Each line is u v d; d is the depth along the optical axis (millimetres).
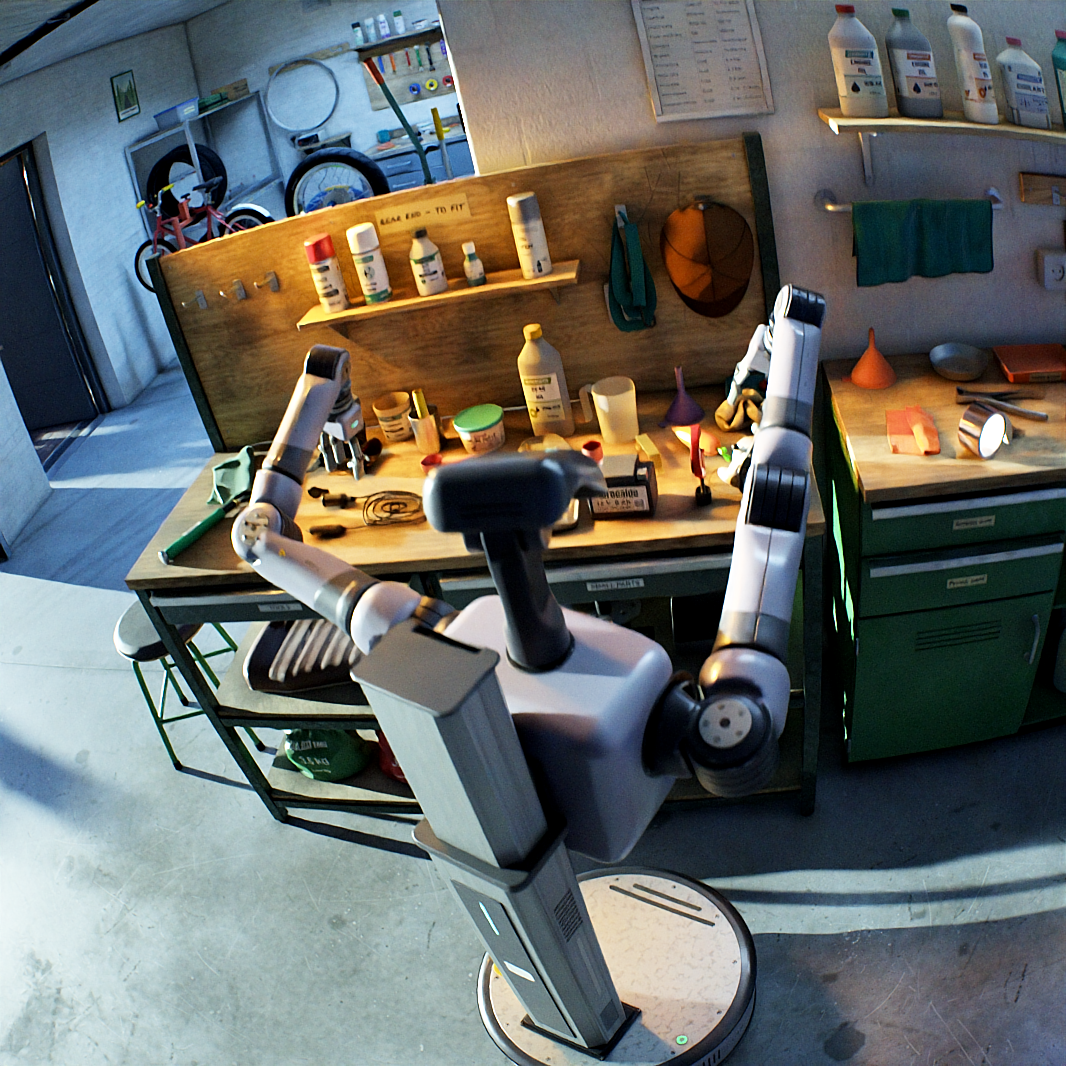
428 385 1933
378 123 6010
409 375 1925
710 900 1476
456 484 853
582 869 1884
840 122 1362
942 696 1695
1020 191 1501
